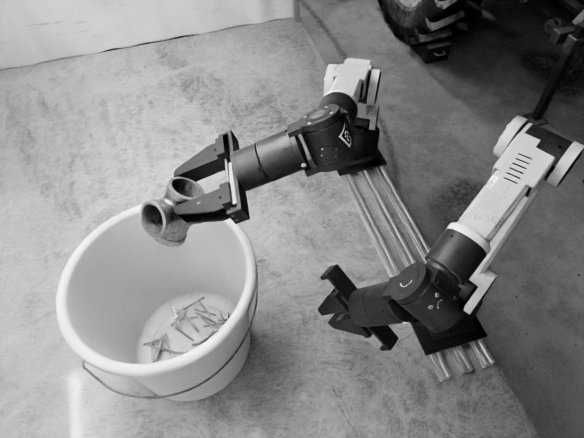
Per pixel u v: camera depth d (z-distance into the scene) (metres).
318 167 0.599
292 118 1.308
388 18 3.056
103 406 0.834
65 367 0.881
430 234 2.046
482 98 2.616
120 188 1.164
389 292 0.577
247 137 1.266
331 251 1.025
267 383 0.850
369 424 0.800
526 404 1.591
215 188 1.153
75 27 1.469
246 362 0.876
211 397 0.838
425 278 0.534
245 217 0.577
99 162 1.224
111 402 0.838
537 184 0.565
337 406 0.821
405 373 0.853
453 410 0.810
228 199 0.570
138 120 1.326
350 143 0.586
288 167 0.586
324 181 1.155
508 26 3.069
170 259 0.866
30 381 0.867
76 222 1.100
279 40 1.560
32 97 1.410
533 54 2.863
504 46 2.927
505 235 0.699
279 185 1.152
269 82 1.417
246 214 0.574
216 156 0.633
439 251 0.553
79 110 1.363
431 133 2.451
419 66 2.825
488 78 2.728
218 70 1.464
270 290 0.969
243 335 0.766
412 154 2.358
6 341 0.918
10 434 0.810
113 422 0.816
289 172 0.595
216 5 1.545
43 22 1.437
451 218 2.097
